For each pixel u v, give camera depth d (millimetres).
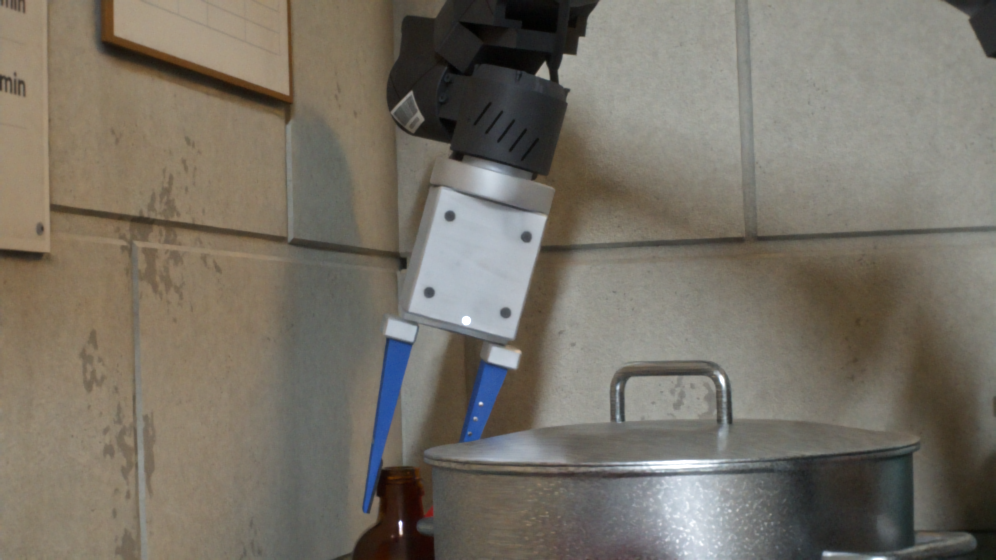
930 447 1081
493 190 922
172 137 847
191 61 855
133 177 805
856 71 1097
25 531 697
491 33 934
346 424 1074
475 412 959
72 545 735
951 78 1079
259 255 955
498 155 927
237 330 916
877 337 1092
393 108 1001
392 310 1169
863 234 1096
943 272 1080
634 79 1139
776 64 1112
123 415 786
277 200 978
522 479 745
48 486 717
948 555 730
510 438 816
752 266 1116
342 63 1088
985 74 1073
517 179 924
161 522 819
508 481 751
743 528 717
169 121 844
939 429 1079
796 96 1108
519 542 746
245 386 924
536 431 827
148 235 824
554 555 735
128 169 800
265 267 956
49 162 728
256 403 937
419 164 1182
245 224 932
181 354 848
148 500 807
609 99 1144
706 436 760
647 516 719
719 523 716
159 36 821
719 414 810
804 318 1105
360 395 1101
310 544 1007
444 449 830
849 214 1097
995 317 1070
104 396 769
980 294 1073
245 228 932
